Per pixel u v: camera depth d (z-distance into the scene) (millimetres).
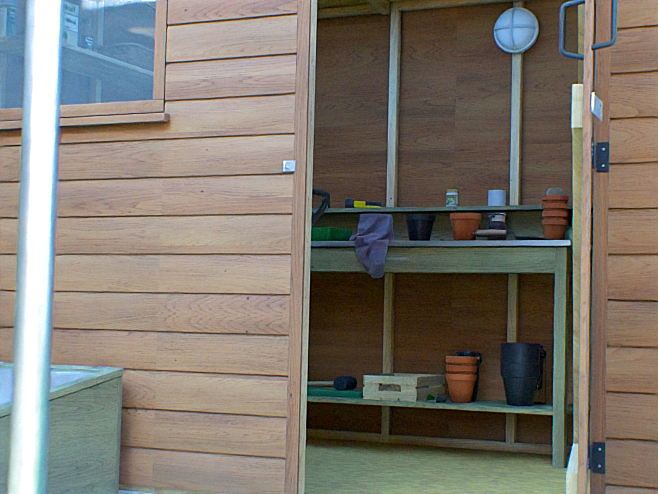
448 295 5787
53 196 1356
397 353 5877
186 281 3964
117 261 4079
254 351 3846
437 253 5250
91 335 4105
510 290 5624
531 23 5606
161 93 4044
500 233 5192
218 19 3972
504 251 5127
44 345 1343
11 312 4249
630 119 3405
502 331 5668
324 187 6090
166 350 3980
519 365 5190
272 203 3850
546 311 5588
